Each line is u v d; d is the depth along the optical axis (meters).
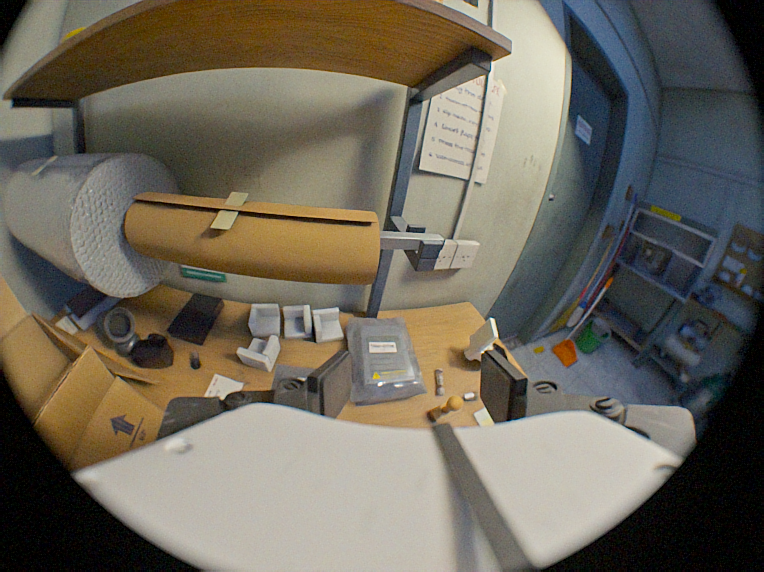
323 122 0.351
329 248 0.197
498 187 0.472
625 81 0.416
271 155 0.355
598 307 1.135
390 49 0.185
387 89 0.347
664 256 0.610
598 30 0.308
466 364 0.362
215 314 0.369
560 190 0.674
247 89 0.298
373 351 0.342
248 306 0.446
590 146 0.627
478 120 0.395
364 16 0.126
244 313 0.419
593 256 0.848
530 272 0.831
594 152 0.647
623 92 0.450
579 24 0.301
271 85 0.306
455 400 0.229
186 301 0.378
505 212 0.508
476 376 0.326
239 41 0.158
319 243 0.196
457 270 0.551
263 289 0.462
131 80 0.170
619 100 0.508
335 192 0.405
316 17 0.129
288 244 0.188
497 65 0.352
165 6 0.061
